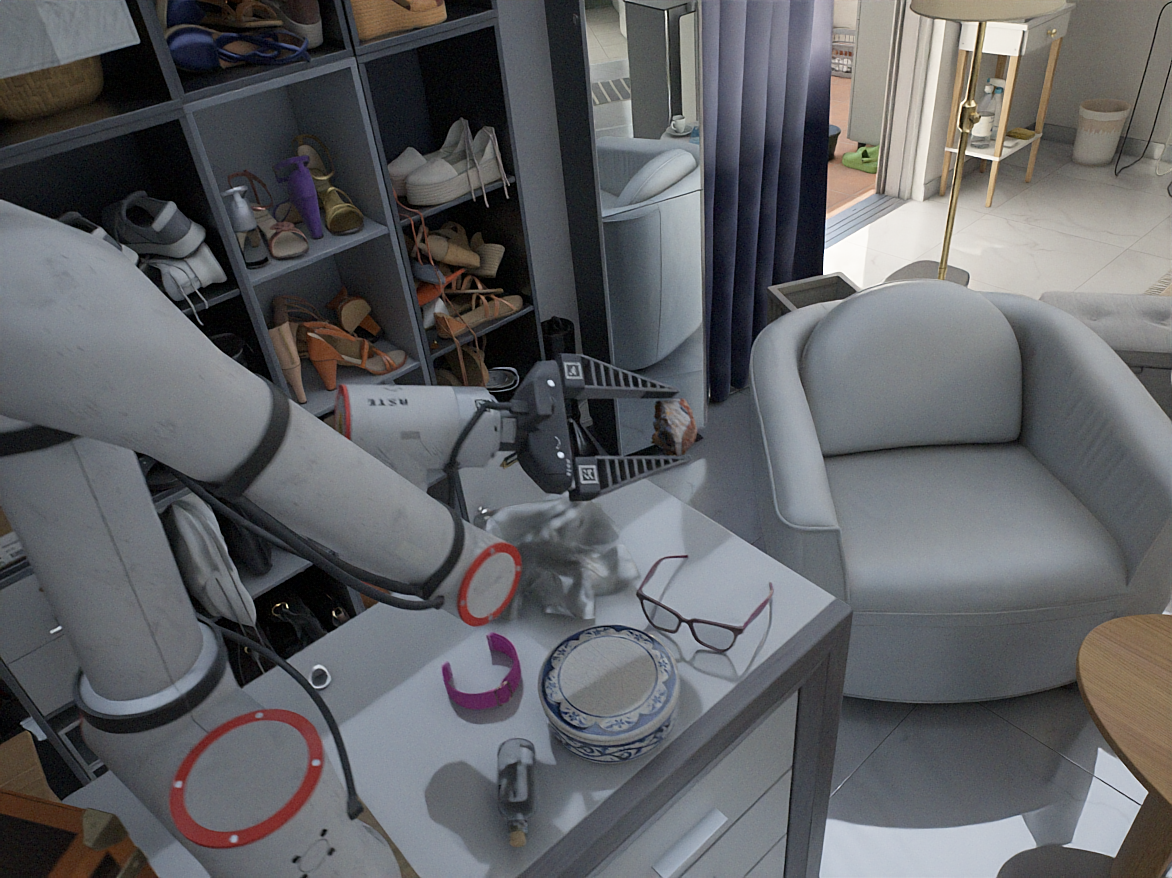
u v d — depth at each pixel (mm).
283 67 1633
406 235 2264
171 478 1776
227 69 1662
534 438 855
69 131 1420
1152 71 4204
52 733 1826
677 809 959
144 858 734
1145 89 4260
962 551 1773
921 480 2006
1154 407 1791
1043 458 2041
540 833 849
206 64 1620
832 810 1848
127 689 697
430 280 2095
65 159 1734
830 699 1101
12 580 1646
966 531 1822
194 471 540
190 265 1664
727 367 2966
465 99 2093
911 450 2144
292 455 571
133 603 664
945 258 2574
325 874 700
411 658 1038
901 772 1901
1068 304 2645
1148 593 1758
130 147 1801
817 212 2962
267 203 2062
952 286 2067
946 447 2144
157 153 1724
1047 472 2010
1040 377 2065
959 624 1764
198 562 1866
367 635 1074
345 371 2110
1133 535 1725
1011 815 1802
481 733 945
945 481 1991
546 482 862
